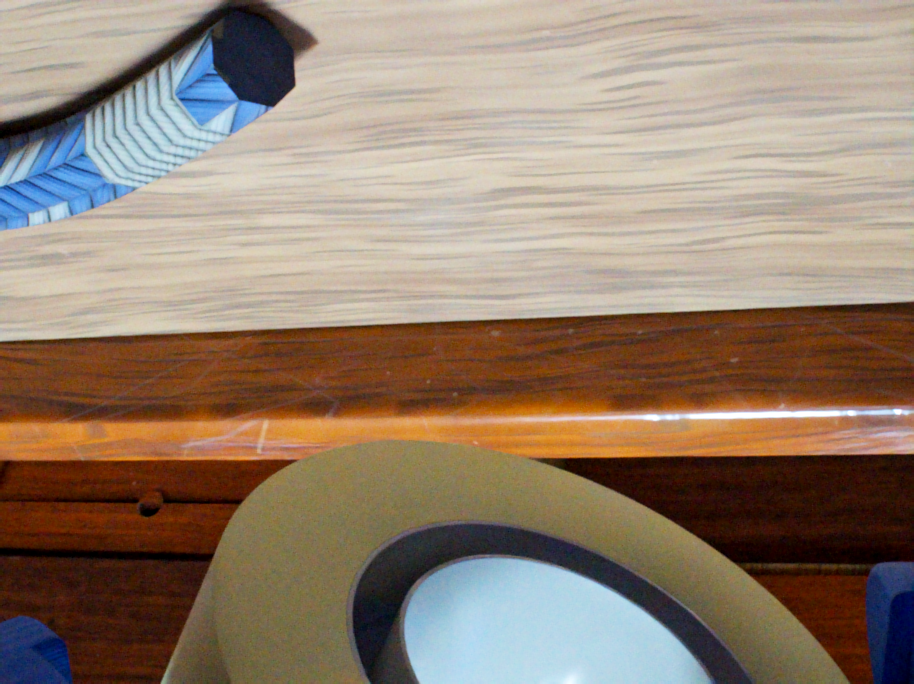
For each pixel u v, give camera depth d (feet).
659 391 0.934
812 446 0.919
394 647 0.439
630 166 0.856
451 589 0.478
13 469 7.244
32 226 1.016
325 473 0.481
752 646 0.492
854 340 0.905
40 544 6.947
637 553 0.507
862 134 0.800
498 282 0.964
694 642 0.494
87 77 0.885
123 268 1.034
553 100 0.826
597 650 0.495
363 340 1.030
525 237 0.924
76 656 6.541
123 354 1.098
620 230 0.901
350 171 0.907
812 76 0.775
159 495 6.845
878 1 0.728
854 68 0.765
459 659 0.499
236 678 0.404
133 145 0.849
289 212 0.949
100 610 6.611
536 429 0.966
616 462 7.329
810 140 0.811
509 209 0.906
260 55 0.810
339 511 0.470
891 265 0.877
